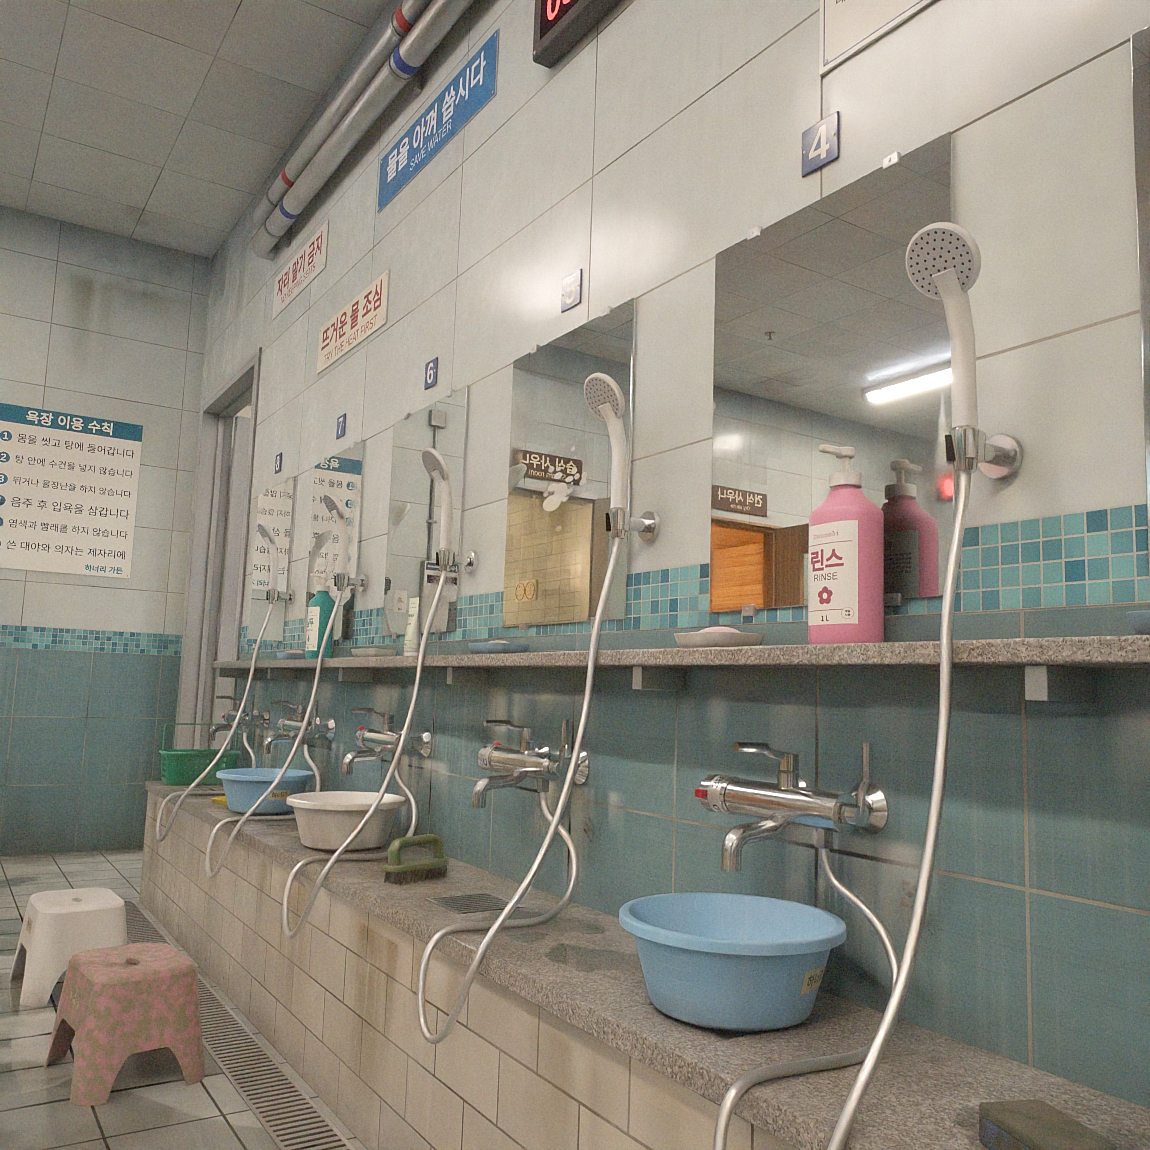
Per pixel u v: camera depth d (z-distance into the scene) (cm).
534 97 220.1
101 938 248.6
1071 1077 100.5
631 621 170.8
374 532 277.2
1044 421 109.8
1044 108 113.4
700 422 160.5
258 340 406.4
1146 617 88.6
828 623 121.1
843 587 119.8
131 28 326.0
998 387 115.1
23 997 239.6
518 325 216.4
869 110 135.9
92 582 460.2
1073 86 110.6
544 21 208.4
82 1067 186.4
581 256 196.7
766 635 143.0
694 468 160.7
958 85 123.8
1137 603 99.3
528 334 212.2
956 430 109.2
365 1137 172.0
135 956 207.5
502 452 217.2
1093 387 105.4
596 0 192.3
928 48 128.3
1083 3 110.5
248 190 431.1
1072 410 107.2
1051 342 110.0
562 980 129.2
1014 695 109.6
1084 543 104.4
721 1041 108.4
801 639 137.2
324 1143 172.3
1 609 439.5
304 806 219.4
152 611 473.3
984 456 108.6
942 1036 112.5
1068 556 105.7
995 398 115.3
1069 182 110.0
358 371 300.7
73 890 266.5
